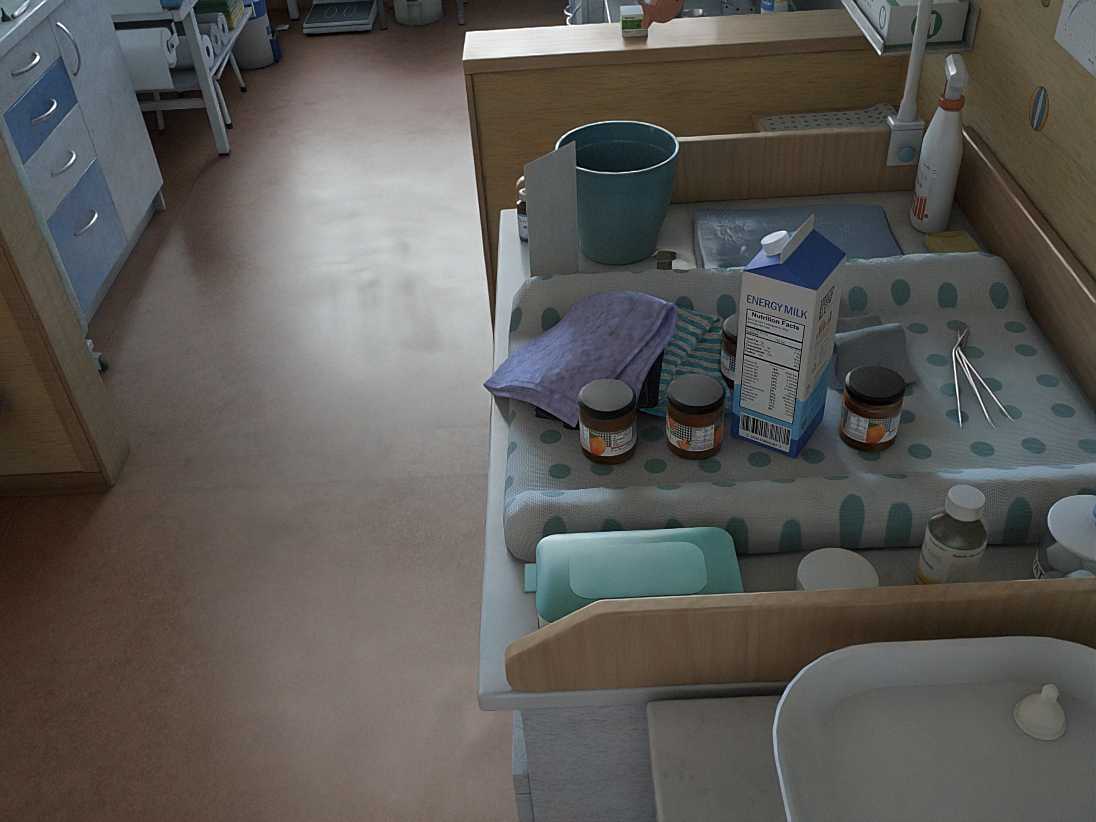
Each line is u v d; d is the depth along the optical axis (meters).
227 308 3.221
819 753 0.846
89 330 3.169
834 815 0.805
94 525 2.497
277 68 4.812
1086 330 1.261
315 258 3.429
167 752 1.994
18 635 2.243
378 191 3.780
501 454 1.251
